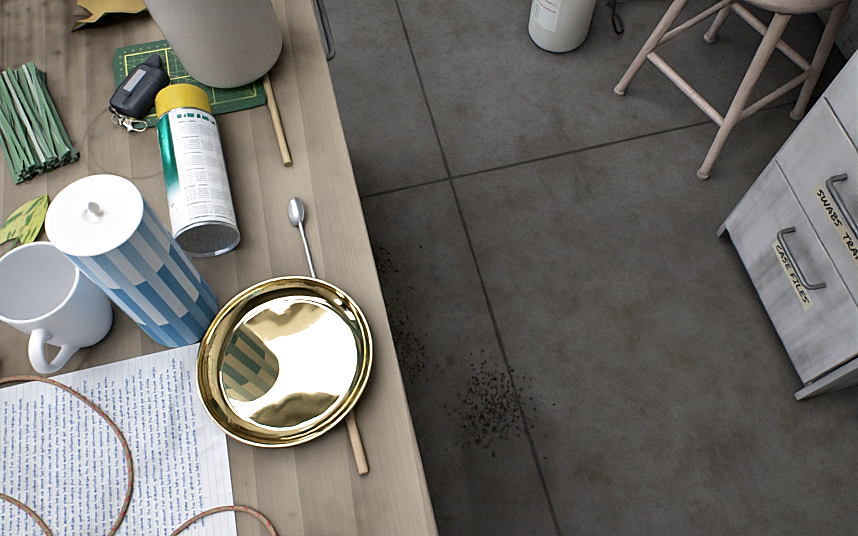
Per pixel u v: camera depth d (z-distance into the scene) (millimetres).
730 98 1982
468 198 1849
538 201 1844
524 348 1671
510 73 2027
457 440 1579
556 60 2046
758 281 1622
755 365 1651
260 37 811
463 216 1826
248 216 793
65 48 897
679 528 1499
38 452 682
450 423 1595
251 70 834
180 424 692
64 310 639
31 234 777
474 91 2000
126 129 845
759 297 1724
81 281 650
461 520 1507
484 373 1645
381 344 727
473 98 1989
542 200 1845
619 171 1882
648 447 1571
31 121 831
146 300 624
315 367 708
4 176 817
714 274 1751
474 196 1852
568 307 1715
